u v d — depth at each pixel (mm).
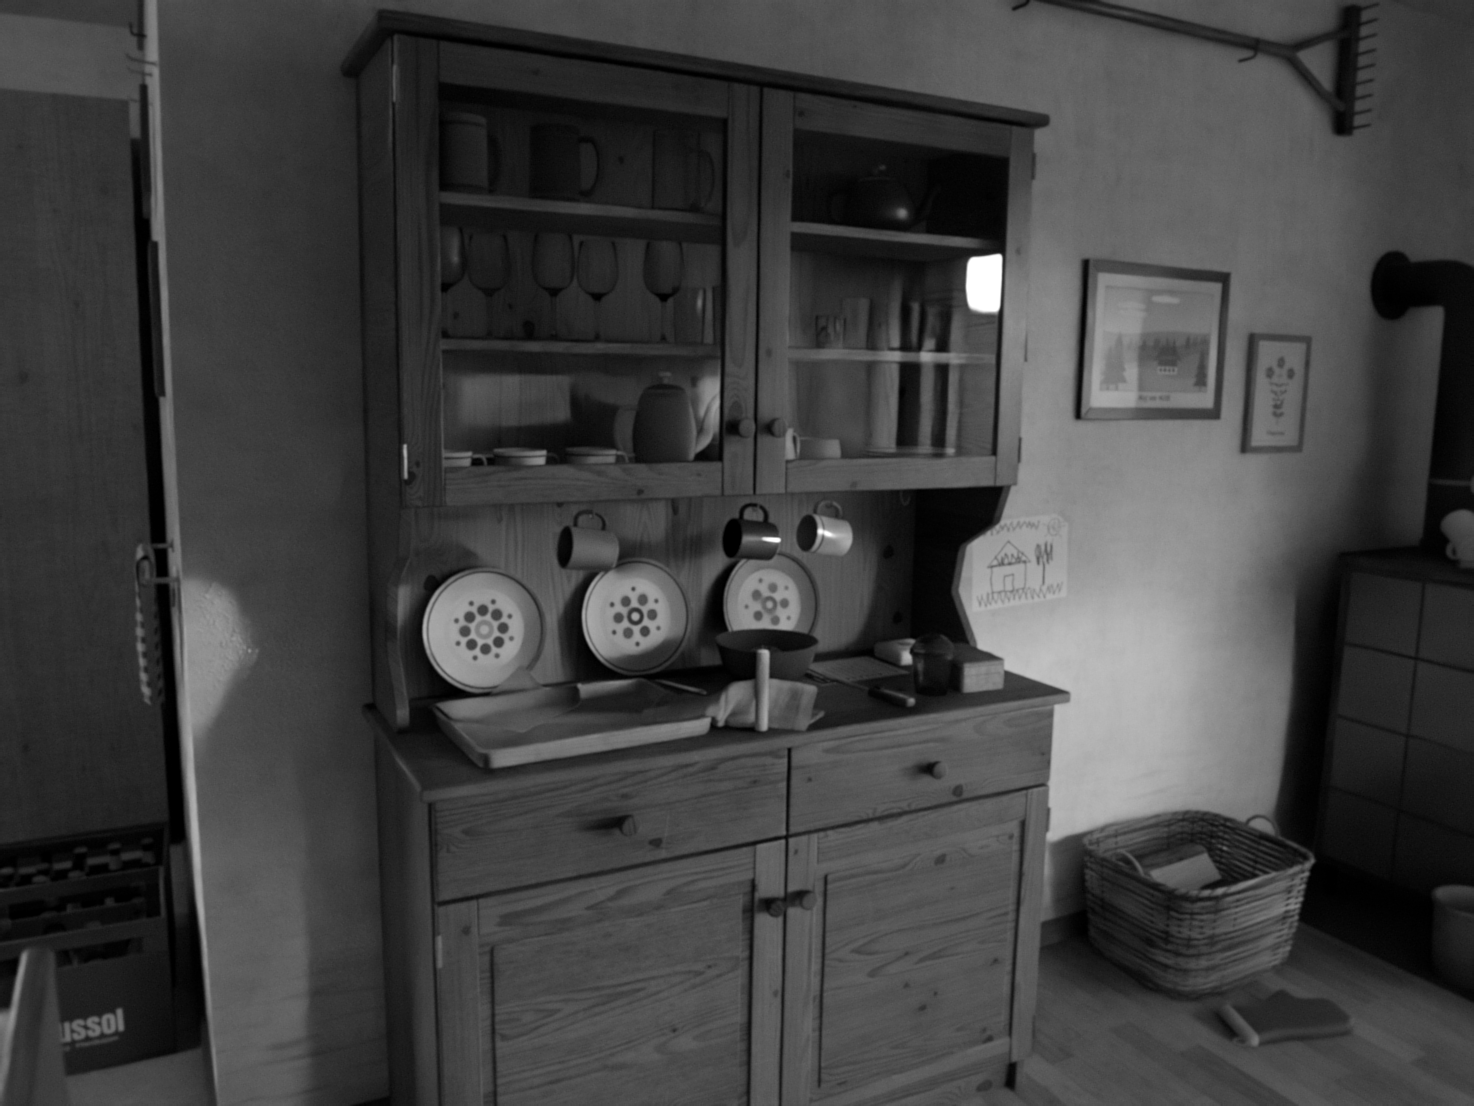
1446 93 3250
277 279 1880
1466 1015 2591
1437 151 3265
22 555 3102
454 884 1668
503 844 1695
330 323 1929
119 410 3166
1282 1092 2308
